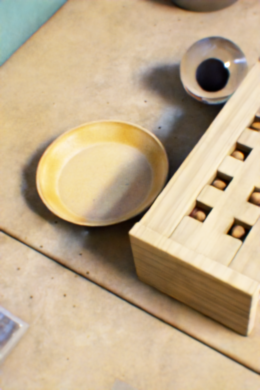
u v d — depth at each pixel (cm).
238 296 51.4
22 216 67.8
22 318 60.8
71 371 57.1
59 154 70.7
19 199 69.2
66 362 57.7
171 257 53.1
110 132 71.8
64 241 65.4
